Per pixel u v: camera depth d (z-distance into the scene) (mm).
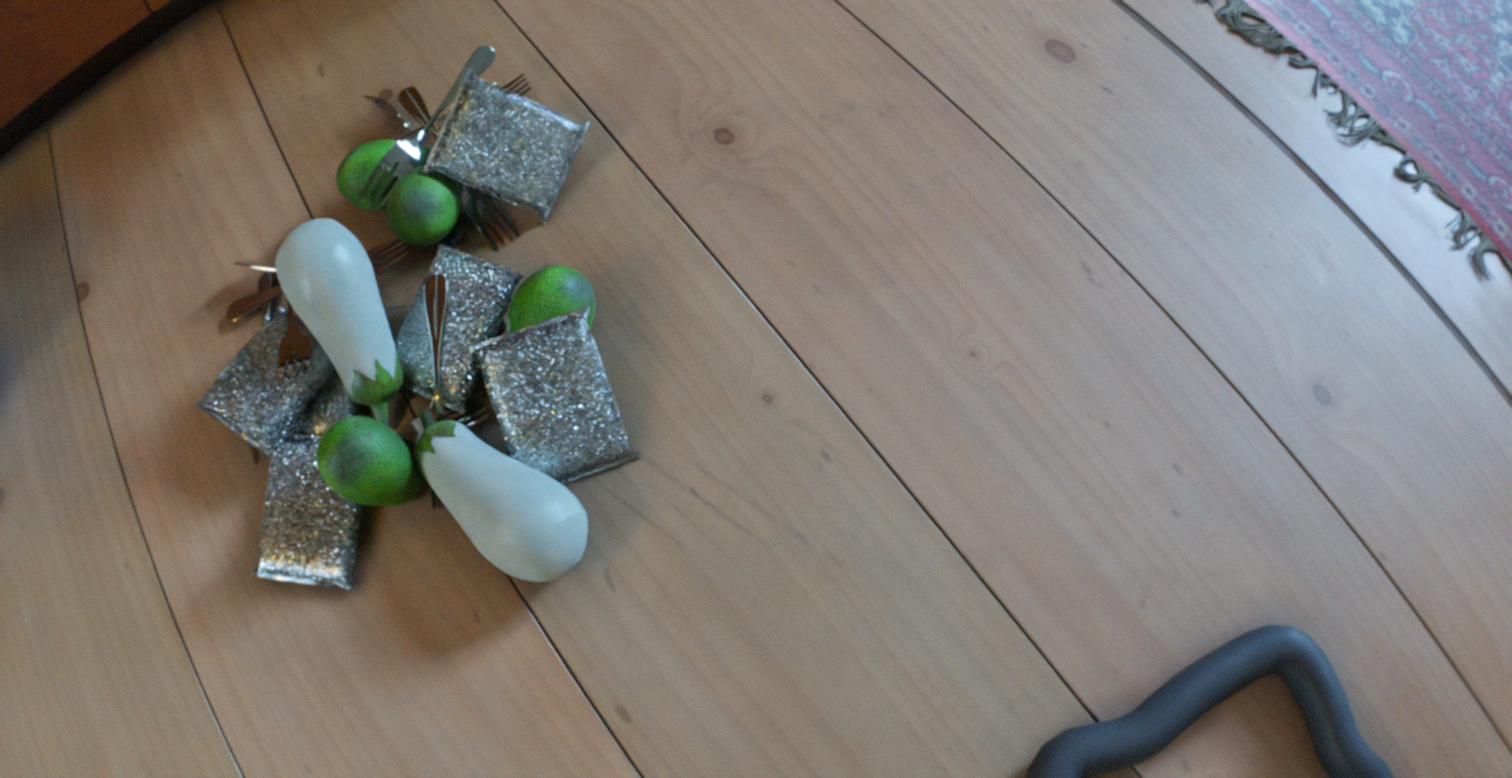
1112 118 897
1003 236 838
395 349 770
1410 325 787
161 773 646
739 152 887
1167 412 760
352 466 669
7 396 808
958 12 965
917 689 674
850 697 673
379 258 853
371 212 877
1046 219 845
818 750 657
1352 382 764
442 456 703
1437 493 712
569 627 702
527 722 671
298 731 666
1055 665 676
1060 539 718
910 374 783
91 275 869
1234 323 793
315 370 759
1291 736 635
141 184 919
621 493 747
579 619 705
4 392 810
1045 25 955
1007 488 738
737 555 723
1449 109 903
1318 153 878
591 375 740
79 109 989
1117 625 686
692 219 856
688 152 890
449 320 776
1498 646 644
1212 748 638
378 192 828
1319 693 615
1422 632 659
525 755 660
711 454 759
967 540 721
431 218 795
